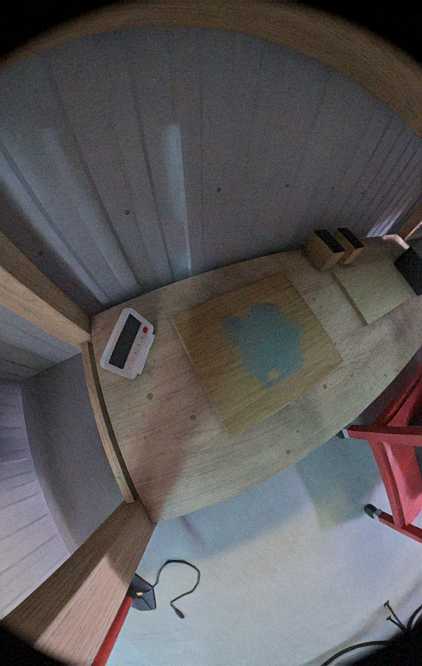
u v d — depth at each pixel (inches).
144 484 11.70
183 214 13.27
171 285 18.14
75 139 5.02
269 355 14.84
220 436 13.29
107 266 14.72
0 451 13.82
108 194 9.14
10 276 6.82
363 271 19.22
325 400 14.20
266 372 14.29
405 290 18.73
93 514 16.83
